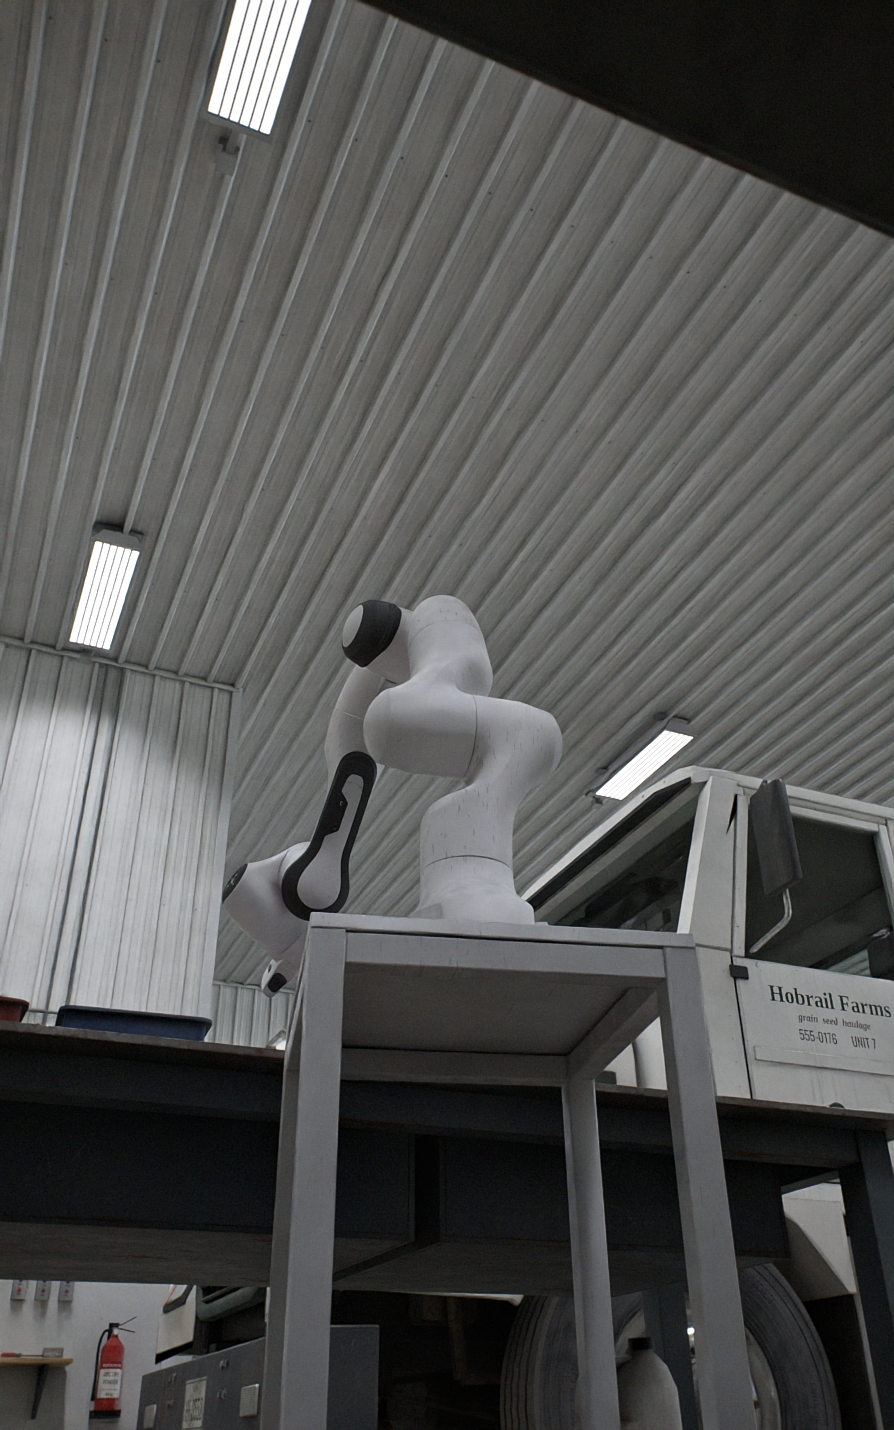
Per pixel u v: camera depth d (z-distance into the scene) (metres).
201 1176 1.515
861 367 6.640
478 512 7.561
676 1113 1.084
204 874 8.391
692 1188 1.035
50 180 5.574
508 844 1.375
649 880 5.525
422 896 1.338
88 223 5.774
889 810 5.159
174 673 9.085
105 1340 6.719
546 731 1.463
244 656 8.928
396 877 12.416
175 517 7.592
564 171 5.587
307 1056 1.031
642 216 5.800
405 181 5.616
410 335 6.351
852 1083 4.315
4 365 6.512
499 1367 4.045
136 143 5.417
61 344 6.397
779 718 9.816
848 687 9.430
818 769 10.601
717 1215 1.027
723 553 8.001
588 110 5.335
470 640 1.575
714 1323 0.979
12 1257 1.643
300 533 7.743
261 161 5.514
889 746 10.211
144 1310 6.875
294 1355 0.908
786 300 6.243
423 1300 3.758
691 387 6.744
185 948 8.044
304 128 5.381
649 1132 1.686
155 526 7.662
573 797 10.966
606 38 0.259
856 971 15.176
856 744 10.228
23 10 4.919
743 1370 0.964
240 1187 1.528
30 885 7.838
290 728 9.826
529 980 1.136
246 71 4.945
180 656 8.912
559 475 7.333
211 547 7.850
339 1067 1.032
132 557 7.599
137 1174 1.485
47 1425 6.408
